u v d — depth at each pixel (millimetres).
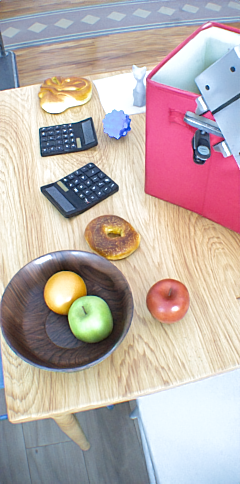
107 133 1004
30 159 949
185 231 792
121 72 1199
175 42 2878
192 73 838
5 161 948
